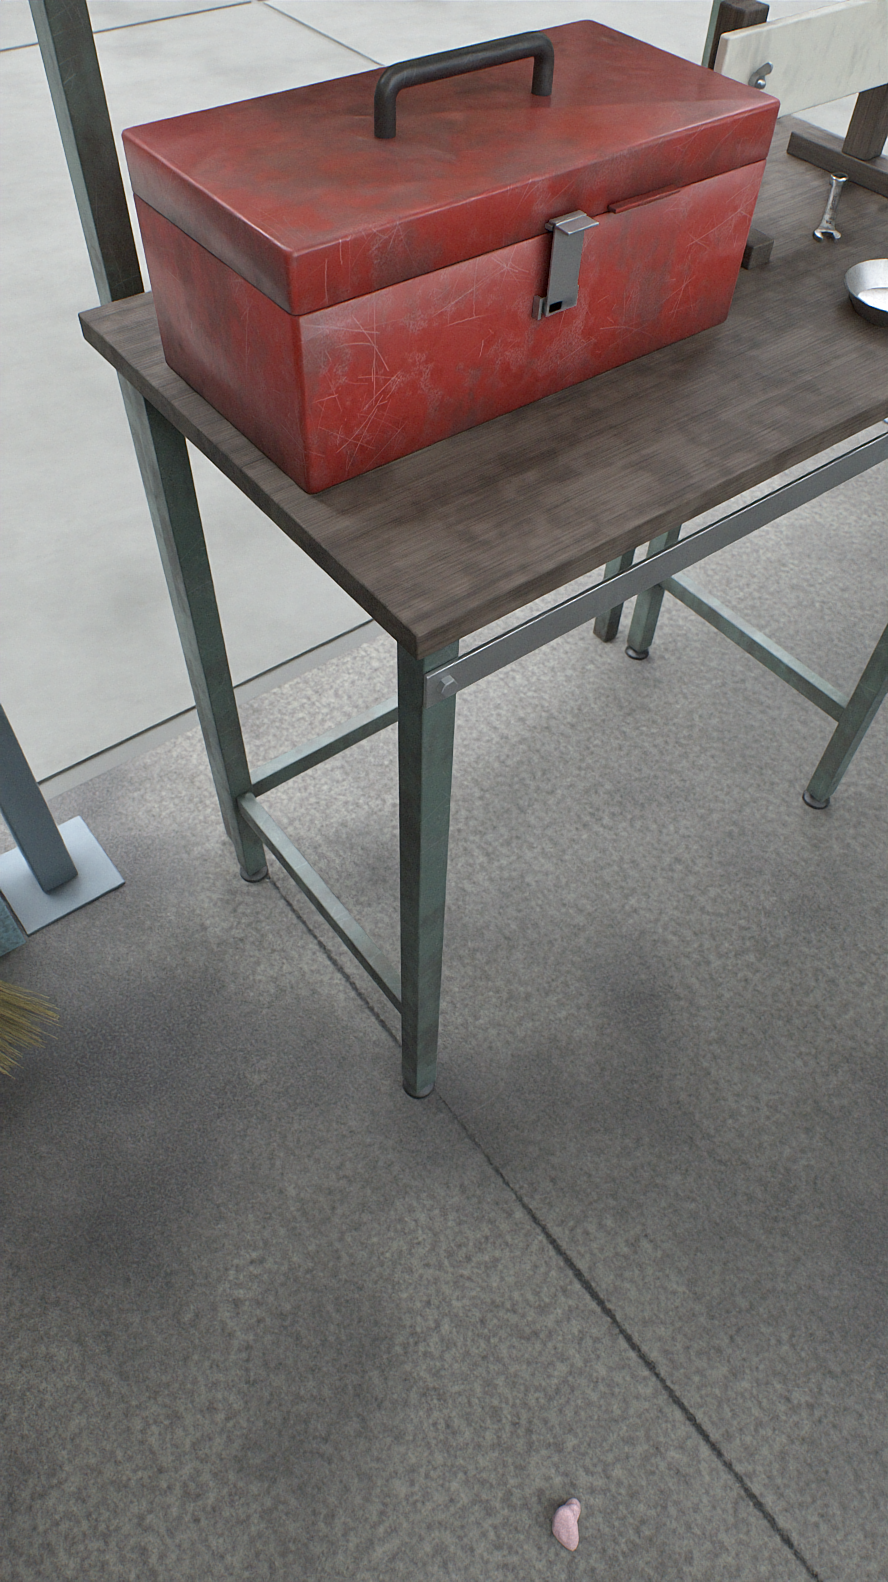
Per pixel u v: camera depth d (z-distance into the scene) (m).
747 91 0.719
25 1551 0.963
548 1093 1.247
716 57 0.792
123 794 1.504
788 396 0.770
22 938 1.343
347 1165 1.188
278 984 1.325
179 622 1.135
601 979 1.342
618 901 1.416
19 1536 0.969
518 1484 1.005
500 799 1.518
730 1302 1.110
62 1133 1.201
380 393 0.659
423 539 0.657
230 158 0.627
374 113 0.644
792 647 1.731
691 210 0.726
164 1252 1.125
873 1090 1.260
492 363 0.703
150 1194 1.162
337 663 1.678
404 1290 1.109
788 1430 1.039
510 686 1.658
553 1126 1.222
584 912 1.403
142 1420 1.029
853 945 1.384
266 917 1.385
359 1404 1.043
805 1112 1.241
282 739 1.576
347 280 0.590
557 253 0.662
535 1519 0.989
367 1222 1.150
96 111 0.744
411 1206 1.162
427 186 0.611
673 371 0.787
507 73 0.727
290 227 0.574
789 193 0.987
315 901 1.194
